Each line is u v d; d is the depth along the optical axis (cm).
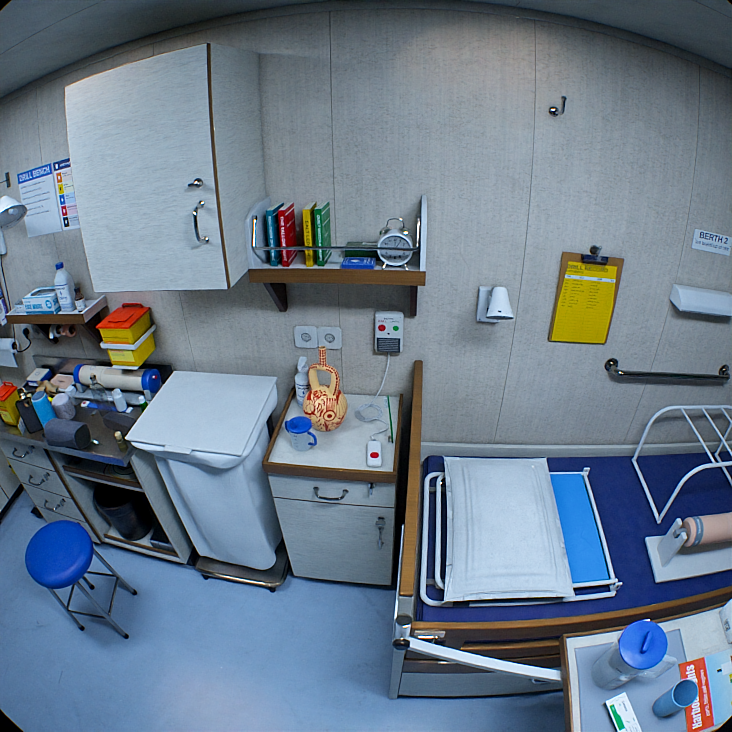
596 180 121.5
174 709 123.9
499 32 101.1
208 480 147.5
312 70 113.8
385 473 135.9
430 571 131.4
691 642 70.3
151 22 91.3
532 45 101.7
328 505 150.2
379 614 171.5
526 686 121.9
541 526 125.5
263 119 123.2
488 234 136.4
